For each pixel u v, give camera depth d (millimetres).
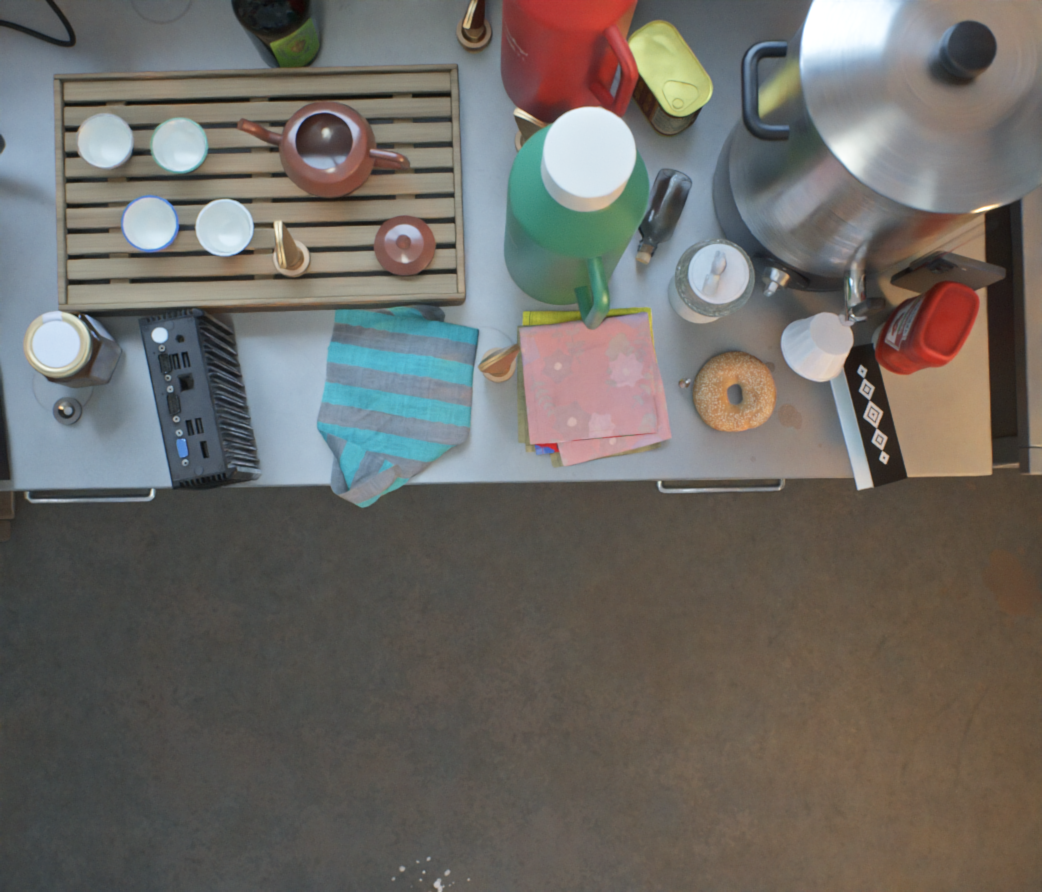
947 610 2149
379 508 2136
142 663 2118
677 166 1359
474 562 2136
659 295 1353
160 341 1198
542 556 2138
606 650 2134
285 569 2129
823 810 2132
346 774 2117
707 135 1361
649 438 1336
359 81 1307
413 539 2135
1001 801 2138
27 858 2101
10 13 1350
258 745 2116
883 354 1291
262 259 1298
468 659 2129
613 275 1353
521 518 2140
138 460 1335
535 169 1044
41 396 1335
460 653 2129
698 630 2139
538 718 2128
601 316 1128
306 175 1240
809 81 961
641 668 2134
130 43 1352
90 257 1336
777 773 2132
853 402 1322
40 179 1344
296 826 2112
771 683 2138
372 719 2122
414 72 1311
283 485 1338
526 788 2123
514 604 2134
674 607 2140
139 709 2115
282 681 2121
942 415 1354
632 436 1337
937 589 2150
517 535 2139
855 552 2150
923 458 1352
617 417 1334
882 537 2151
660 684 2134
